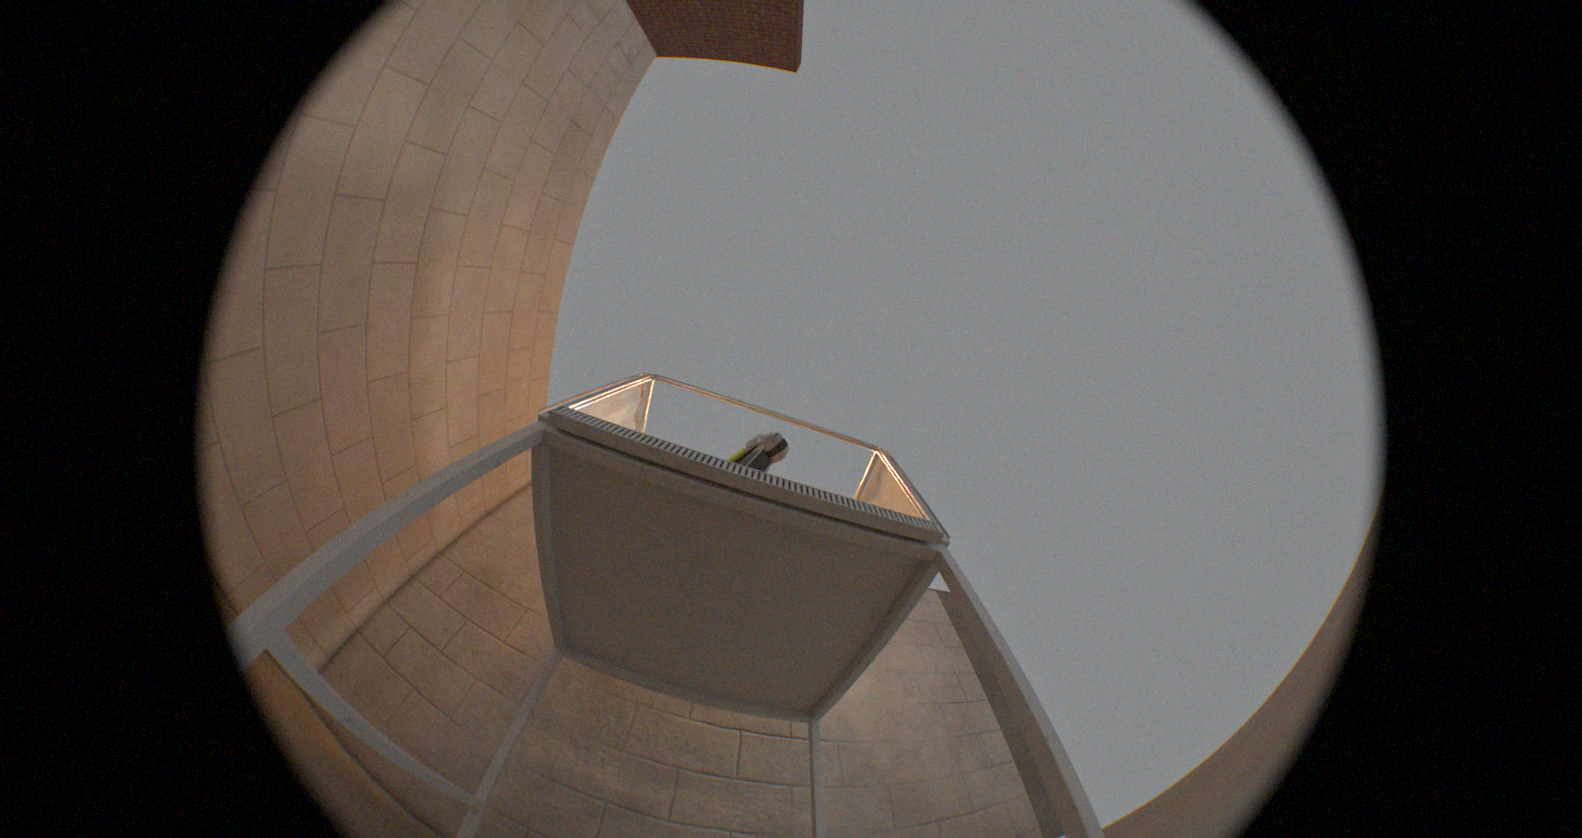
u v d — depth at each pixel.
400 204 0.372
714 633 0.771
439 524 0.970
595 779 0.583
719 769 0.781
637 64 0.953
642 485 0.624
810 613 0.742
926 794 0.784
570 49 0.551
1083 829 0.097
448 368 0.892
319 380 0.286
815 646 0.788
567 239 1.352
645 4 1.282
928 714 1.187
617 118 1.144
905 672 1.425
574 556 0.693
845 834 0.617
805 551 0.677
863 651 0.787
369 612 0.484
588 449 0.564
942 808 0.715
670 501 0.636
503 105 0.507
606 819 0.472
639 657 0.825
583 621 0.779
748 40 2.013
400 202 0.368
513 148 0.697
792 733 0.996
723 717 0.985
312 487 0.283
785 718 0.890
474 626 0.817
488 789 0.289
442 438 0.941
